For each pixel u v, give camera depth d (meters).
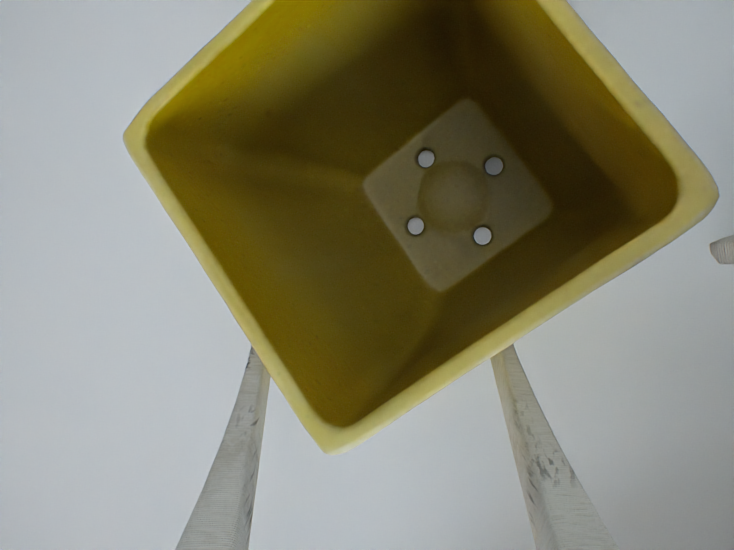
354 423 0.118
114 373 0.245
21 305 0.259
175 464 0.237
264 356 0.123
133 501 0.244
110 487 0.248
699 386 0.177
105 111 0.241
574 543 0.097
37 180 0.254
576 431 0.189
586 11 0.183
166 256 0.235
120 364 0.244
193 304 0.232
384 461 0.209
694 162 0.096
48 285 0.254
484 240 0.195
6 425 0.265
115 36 0.238
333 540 0.217
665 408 0.180
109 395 0.246
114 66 0.239
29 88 0.253
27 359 0.259
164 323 0.236
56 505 0.257
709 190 0.095
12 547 0.266
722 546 0.177
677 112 0.176
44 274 0.254
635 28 0.179
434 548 0.205
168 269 0.235
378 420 0.115
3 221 0.261
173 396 0.236
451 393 0.201
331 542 0.217
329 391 0.130
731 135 0.172
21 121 0.255
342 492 0.215
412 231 0.203
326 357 0.138
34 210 0.255
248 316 0.124
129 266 0.240
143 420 0.241
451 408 0.201
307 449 0.219
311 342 0.137
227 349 0.228
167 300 0.235
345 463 0.214
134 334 0.241
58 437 0.255
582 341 0.187
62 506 0.256
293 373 0.123
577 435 0.189
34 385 0.259
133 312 0.241
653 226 0.099
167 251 0.234
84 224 0.247
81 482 0.252
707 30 0.173
